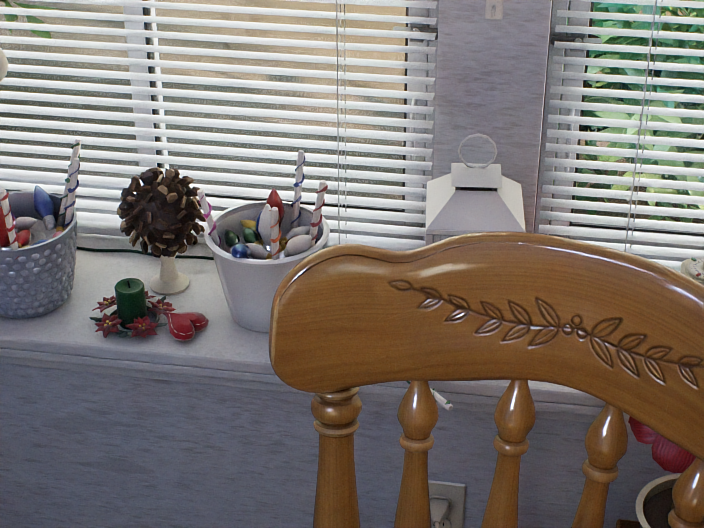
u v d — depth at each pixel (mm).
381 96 1789
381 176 1865
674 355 1160
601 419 1217
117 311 1790
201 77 1844
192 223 1809
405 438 1283
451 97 1731
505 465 1268
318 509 1320
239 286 1736
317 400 1287
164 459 1877
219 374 1753
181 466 1878
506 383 1689
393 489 1835
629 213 1819
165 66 1821
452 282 1224
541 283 1205
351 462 1307
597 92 1744
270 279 1716
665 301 1154
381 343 1248
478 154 1768
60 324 1804
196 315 1784
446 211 1646
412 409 1265
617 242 1920
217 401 1804
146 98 1922
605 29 1704
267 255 1752
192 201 1790
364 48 1761
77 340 1771
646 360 1178
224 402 1802
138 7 1848
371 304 1234
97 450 1889
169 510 1929
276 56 1794
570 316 1204
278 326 1230
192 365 1752
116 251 1961
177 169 1826
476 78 1711
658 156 1775
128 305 1770
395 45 1772
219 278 1786
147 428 1851
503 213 1642
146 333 1762
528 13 1653
